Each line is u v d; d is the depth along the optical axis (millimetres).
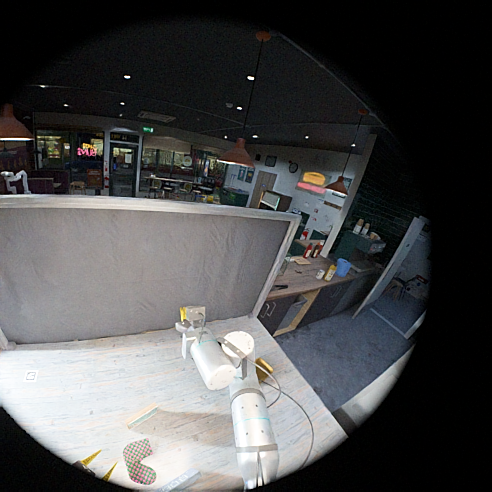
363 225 2861
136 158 6367
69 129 5055
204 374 495
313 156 4358
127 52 1417
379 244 2367
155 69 1779
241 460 342
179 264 1022
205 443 696
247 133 4731
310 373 1937
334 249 2826
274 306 1754
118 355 1022
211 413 822
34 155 5053
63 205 637
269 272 1329
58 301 878
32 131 4690
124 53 1437
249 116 3091
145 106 3601
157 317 1168
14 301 795
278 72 1380
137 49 1357
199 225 935
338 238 2709
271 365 1113
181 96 2669
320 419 809
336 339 2464
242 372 521
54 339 981
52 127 4835
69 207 649
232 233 1031
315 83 1361
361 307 2806
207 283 1165
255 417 415
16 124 754
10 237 655
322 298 2247
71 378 840
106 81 2234
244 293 1347
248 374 550
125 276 934
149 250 911
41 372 818
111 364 964
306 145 4215
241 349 524
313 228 4558
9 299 779
